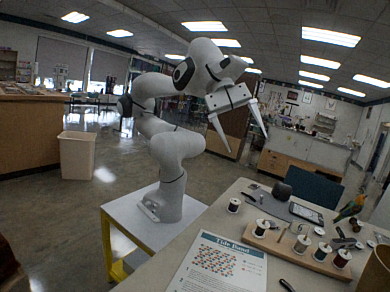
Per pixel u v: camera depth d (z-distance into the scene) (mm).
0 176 1276
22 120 1349
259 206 718
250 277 375
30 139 1464
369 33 2195
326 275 389
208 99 434
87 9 3341
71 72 6449
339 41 2927
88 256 974
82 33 6156
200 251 436
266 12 2835
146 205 736
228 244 479
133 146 3232
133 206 764
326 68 4781
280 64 6021
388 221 1197
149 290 302
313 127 8614
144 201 768
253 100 422
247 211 671
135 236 599
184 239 470
